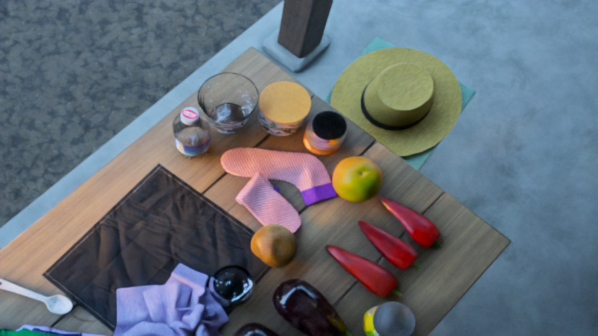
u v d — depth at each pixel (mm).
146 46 2456
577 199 2324
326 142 1462
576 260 2241
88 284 1395
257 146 1538
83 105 2353
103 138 2311
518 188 2327
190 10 2525
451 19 2574
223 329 1378
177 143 1430
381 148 1551
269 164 1515
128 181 1486
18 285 1388
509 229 2269
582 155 2388
